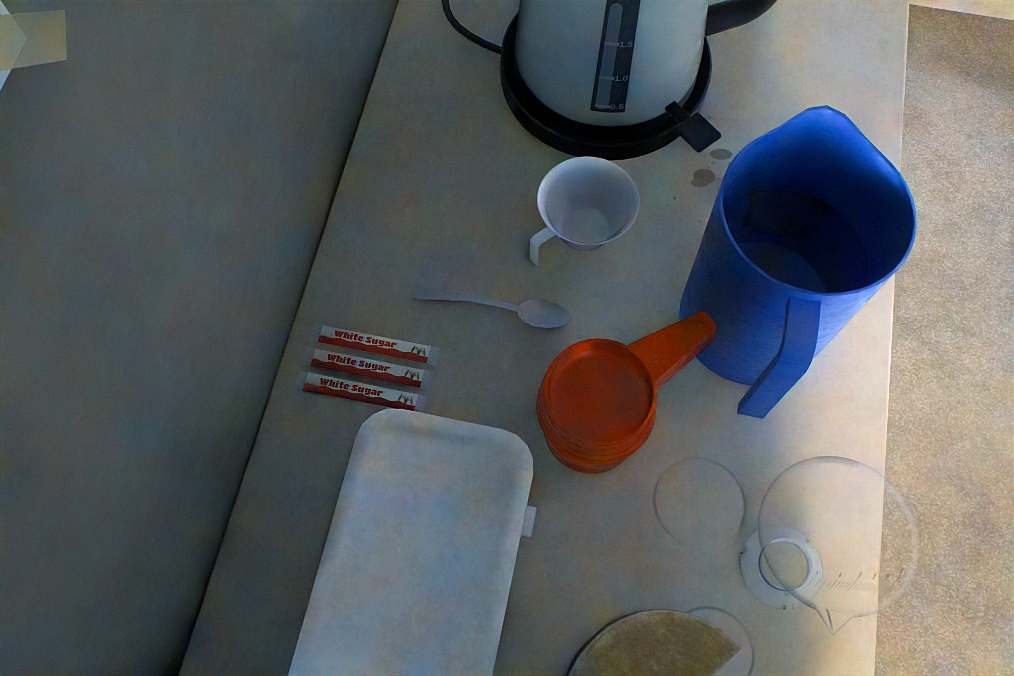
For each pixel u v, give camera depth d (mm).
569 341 709
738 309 593
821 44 818
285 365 703
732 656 593
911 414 1625
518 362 702
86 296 419
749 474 668
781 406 688
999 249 1751
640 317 716
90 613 482
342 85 733
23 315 375
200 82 490
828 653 620
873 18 830
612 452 598
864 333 710
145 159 448
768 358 636
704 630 600
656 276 730
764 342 613
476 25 829
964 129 1857
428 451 612
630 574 641
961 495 1569
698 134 733
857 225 626
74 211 397
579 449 598
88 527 462
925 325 1691
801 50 816
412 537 590
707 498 661
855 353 704
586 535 651
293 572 642
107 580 494
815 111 587
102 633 500
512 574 579
